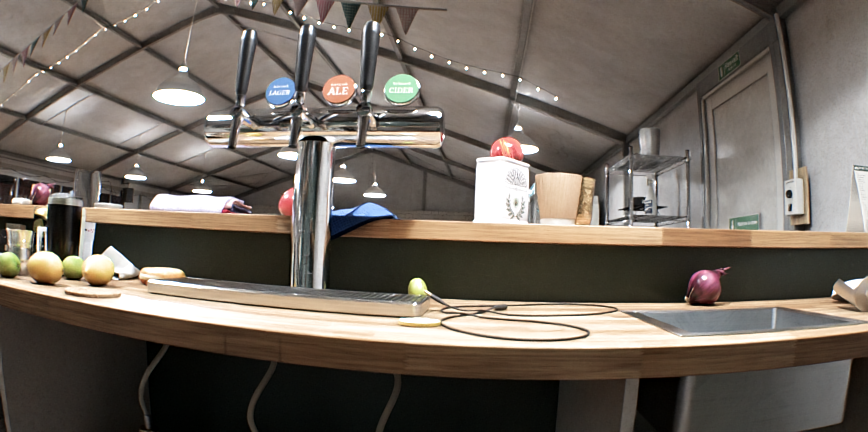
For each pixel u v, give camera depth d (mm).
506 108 5746
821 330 550
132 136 7927
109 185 9130
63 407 788
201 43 6077
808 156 1848
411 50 4969
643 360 532
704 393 590
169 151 9307
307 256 935
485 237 1034
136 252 1151
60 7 4016
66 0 3904
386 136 950
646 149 3160
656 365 530
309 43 875
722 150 2752
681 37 2722
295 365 1101
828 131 1679
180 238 1144
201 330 570
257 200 14507
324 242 954
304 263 934
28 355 707
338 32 5168
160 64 6143
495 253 1090
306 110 886
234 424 1100
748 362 521
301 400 1094
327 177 964
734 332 584
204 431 1104
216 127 969
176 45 5870
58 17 4138
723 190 2741
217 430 1102
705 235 1001
